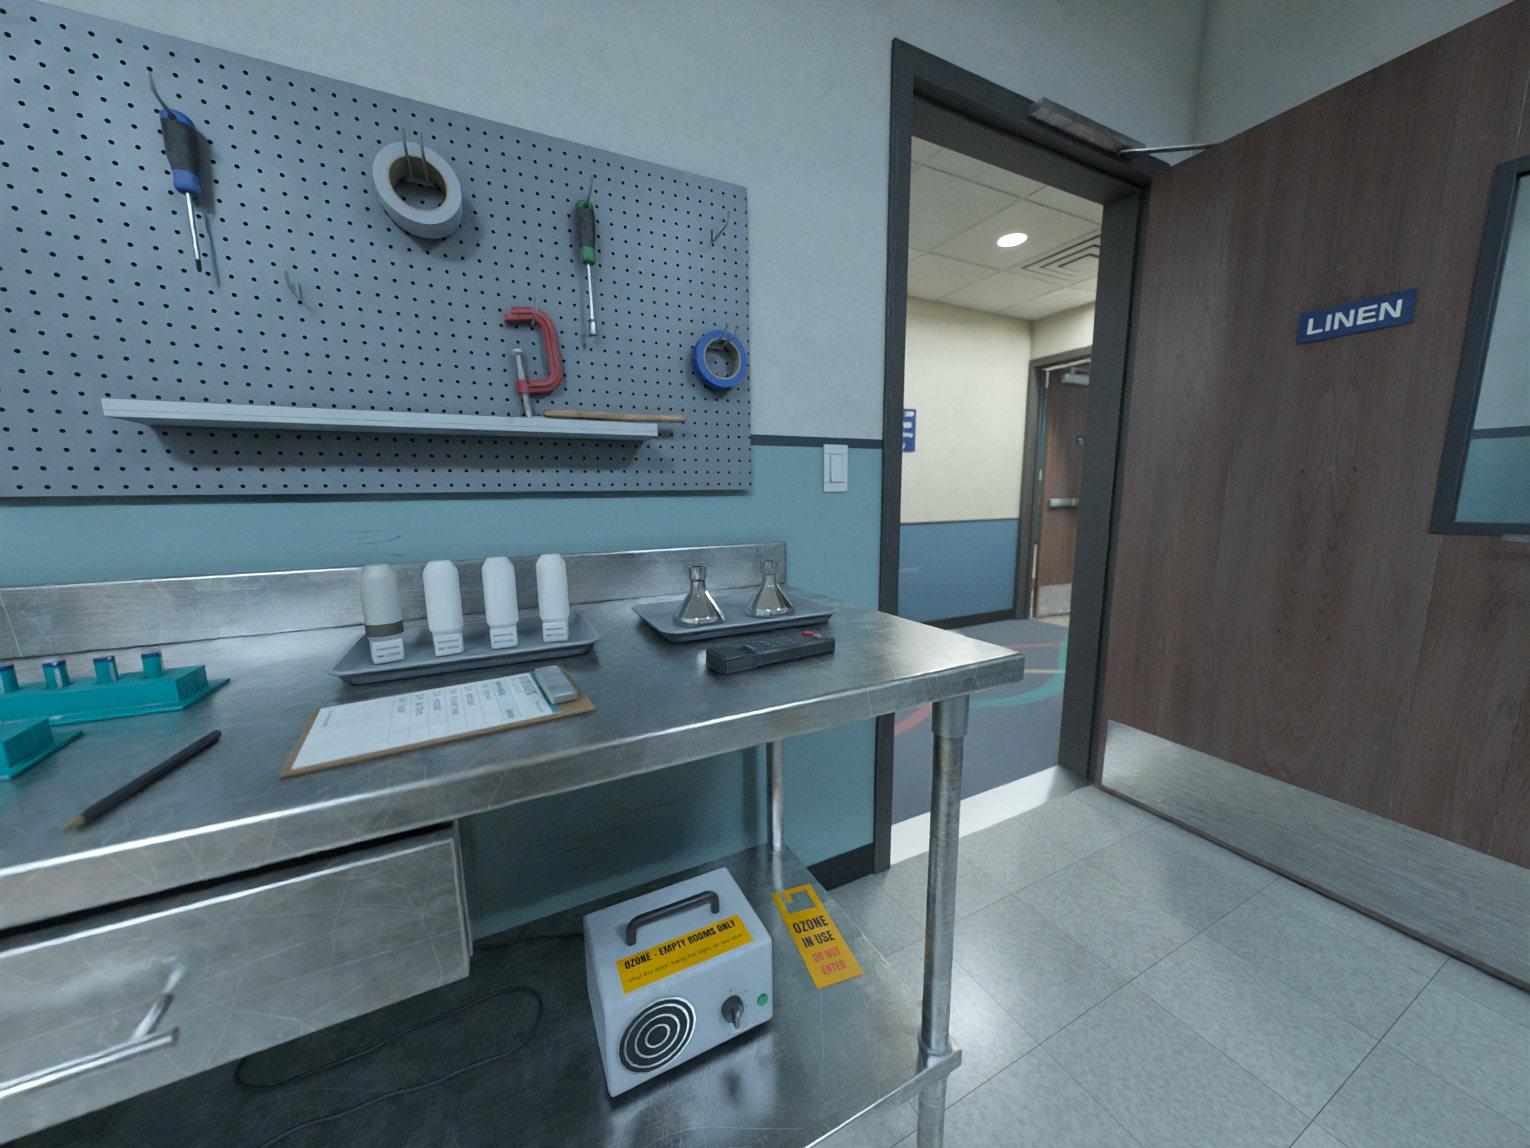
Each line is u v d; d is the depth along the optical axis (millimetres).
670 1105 752
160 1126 735
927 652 707
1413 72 1204
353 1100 763
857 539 1385
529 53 931
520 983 943
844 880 1525
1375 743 1343
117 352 746
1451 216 1174
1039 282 3471
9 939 333
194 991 366
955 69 1308
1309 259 1377
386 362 882
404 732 477
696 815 1285
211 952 367
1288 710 1488
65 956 335
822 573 1351
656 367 1076
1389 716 1318
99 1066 316
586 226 954
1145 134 1664
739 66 1091
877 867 1564
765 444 1232
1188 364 1629
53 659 534
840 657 690
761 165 1139
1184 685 1710
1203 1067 1034
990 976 1234
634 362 1056
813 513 1315
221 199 771
